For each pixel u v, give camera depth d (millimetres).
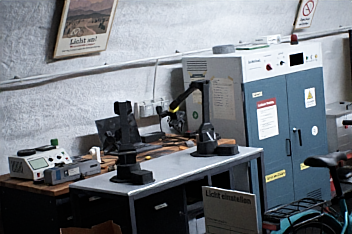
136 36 5344
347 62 7442
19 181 4583
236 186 5498
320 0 6758
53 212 4328
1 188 4691
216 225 3424
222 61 5383
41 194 4384
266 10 6273
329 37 7108
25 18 4608
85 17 4867
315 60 5833
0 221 4929
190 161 4501
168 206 4898
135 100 5580
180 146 5204
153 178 4156
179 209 4967
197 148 4660
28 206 4506
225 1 5843
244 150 4672
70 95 5137
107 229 2267
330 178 6467
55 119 5110
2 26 4530
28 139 5013
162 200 4859
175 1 5439
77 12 4797
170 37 5614
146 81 5611
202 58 5515
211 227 3451
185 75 5669
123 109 4274
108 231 2271
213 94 5500
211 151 4615
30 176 4563
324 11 6882
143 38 5398
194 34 5800
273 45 5981
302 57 5716
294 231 3521
